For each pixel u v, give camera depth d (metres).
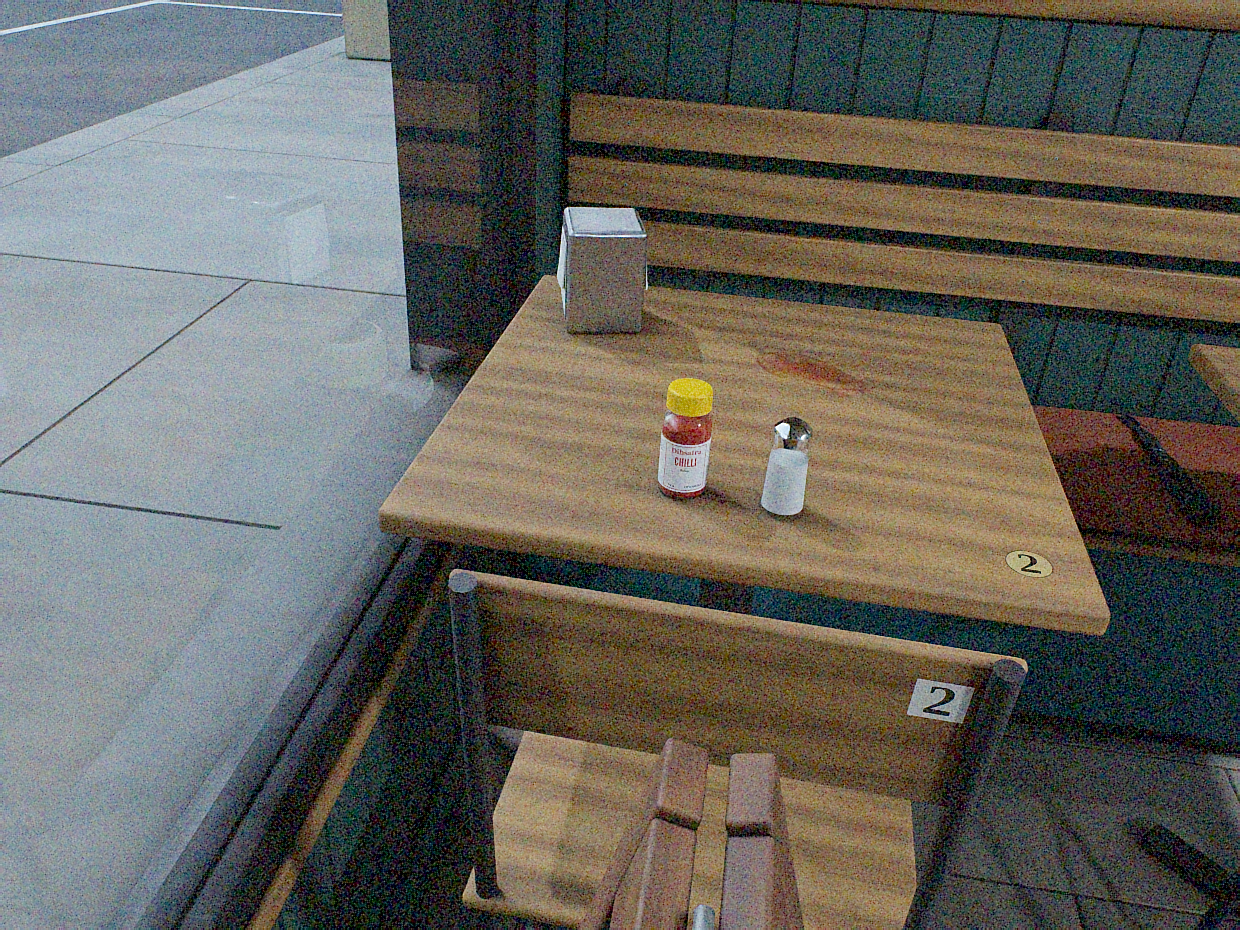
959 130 1.575
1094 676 1.602
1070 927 1.390
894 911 0.877
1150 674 1.583
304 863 0.949
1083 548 0.863
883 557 0.837
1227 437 1.664
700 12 1.581
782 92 1.621
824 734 0.686
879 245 1.685
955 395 1.106
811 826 0.951
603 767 1.001
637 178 1.692
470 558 1.437
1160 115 1.551
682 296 1.321
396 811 1.224
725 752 0.719
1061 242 1.635
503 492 0.896
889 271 1.703
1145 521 1.446
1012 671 0.604
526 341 1.176
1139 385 1.769
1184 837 1.531
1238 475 1.557
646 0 1.585
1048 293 1.679
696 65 1.621
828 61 1.587
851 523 0.879
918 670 0.633
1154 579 1.497
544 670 0.704
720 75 1.623
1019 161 1.584
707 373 1.124
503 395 1.056
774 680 0.664
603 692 0.706
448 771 1.427
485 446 0.964
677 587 1.644
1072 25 1.511
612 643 0.674
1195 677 1.573
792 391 1.096
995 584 0.813
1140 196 1.614
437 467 0.927
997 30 1.531
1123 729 1.695
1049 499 0.928
